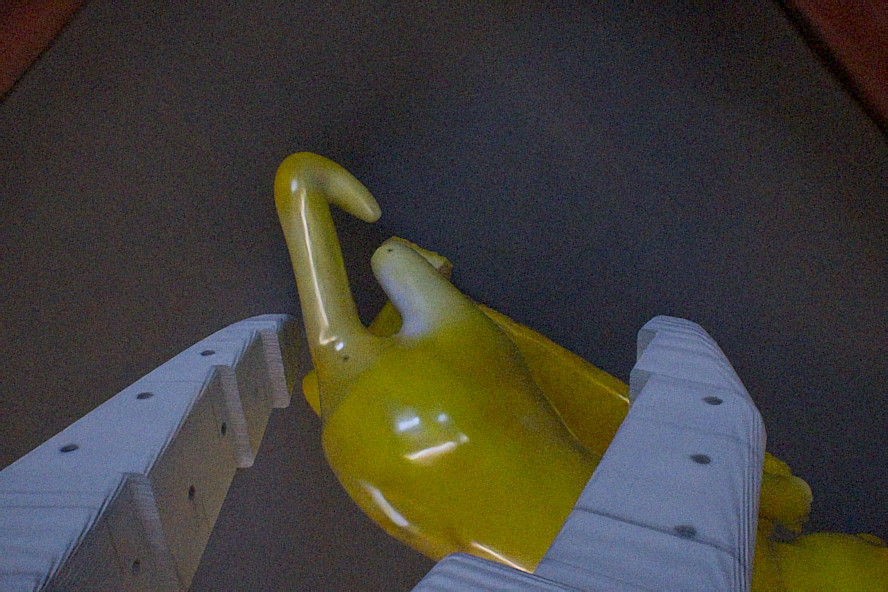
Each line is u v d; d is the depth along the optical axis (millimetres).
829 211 113
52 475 84
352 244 119
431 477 93
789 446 127
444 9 106
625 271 118
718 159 111
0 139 117
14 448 137
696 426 85
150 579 88
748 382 123
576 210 115
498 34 107
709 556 69
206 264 122
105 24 110
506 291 120
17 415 134
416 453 94
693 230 115
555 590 53
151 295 125
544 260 118
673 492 76
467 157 113
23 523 77
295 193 104
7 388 132
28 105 115
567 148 112
